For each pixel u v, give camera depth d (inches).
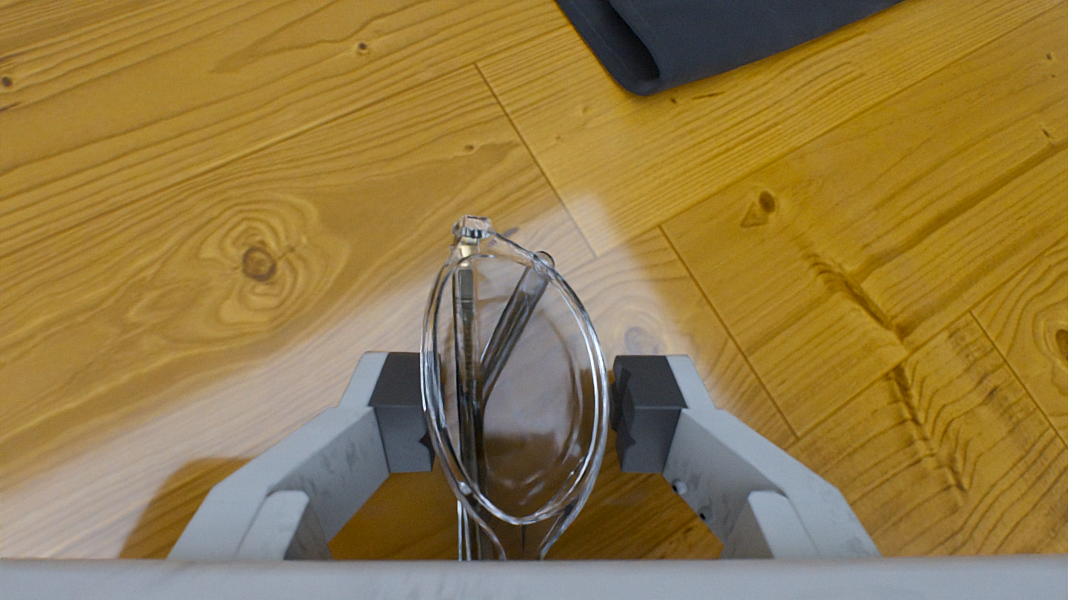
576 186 4.71
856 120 5.37
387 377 3.24
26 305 3.80
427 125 4.65
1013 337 4.97
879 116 5.43
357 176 4.43
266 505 2.31
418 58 4.82
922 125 5.49
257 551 2.11
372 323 4.14
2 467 3.52
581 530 3.96
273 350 3.98
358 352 4.06
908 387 4.67
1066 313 5.14
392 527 3.78
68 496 3.54
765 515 2.34
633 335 4.42
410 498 3.85
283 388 3.92
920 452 4.52
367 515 3.78
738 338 4.55
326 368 4.00
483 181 4.59
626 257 4.60
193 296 3.99
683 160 4.94
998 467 4.59
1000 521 4.47
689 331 4.50
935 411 4.65
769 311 4.66
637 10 4.78
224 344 3.94
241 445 3.78
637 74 4.98
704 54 4.63
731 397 4.40
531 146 4.75
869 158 5.27
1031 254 5.26
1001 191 5.42
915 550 4.29
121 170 4.16
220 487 2.39
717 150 5.03
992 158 5.52
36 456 3.57
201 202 4.19
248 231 4.18
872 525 4.29
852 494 4.34
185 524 3.60
